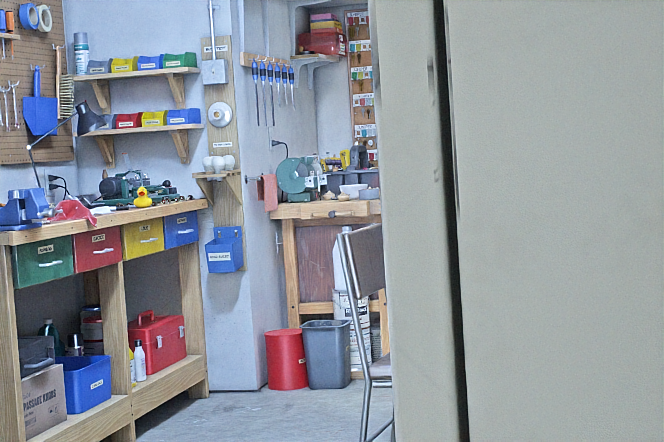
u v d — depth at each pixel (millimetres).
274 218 5884
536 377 252
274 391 5572
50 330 5028
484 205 251
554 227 248
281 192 6125
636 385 247
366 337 5759
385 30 254
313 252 6033
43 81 5370
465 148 252
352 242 3580
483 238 252
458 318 264
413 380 258
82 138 5688
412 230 255
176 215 5207
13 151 5078
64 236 4177
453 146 252
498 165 250
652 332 245
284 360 5570
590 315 248
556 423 251
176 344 5345
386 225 257
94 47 5641
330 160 6640
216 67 5432
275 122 6083
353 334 5725
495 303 252
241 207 5512
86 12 5637
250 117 5687
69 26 5662
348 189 5924
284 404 5274
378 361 3640
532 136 248
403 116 254
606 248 246
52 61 5463
